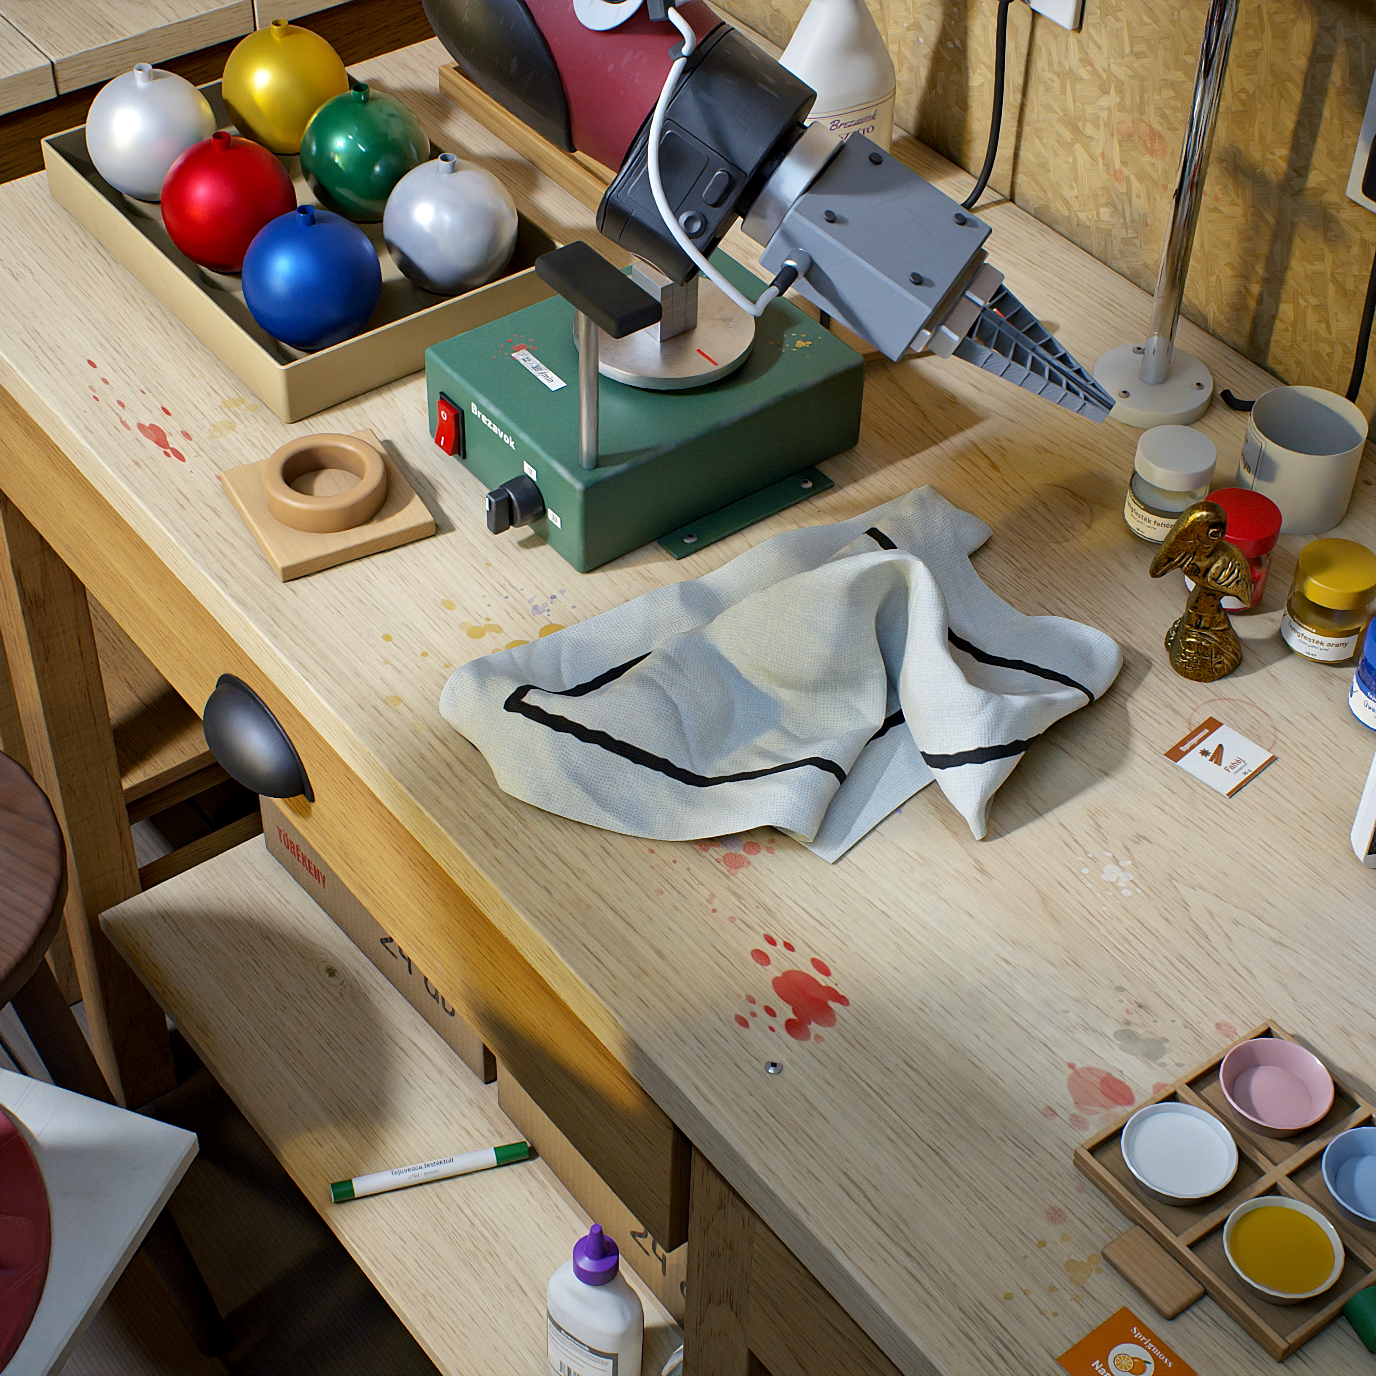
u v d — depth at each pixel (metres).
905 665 1.225
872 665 1.244
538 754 1.210
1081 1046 1.117
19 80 1.627
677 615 1.309
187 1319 1.922
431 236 1.450
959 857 1.198
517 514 1.330
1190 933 1.167
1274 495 1.365
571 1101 1.233
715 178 1.102
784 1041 1.115
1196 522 1.233
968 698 1.196
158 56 1.682
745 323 1.379
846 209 1.114
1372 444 1.438
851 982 1.140
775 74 1.111
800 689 1.243
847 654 1.232
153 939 1.943
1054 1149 1.076
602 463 1.309
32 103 1.642
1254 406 1.373
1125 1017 1.130
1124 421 1.445
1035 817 1.218
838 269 1.110
